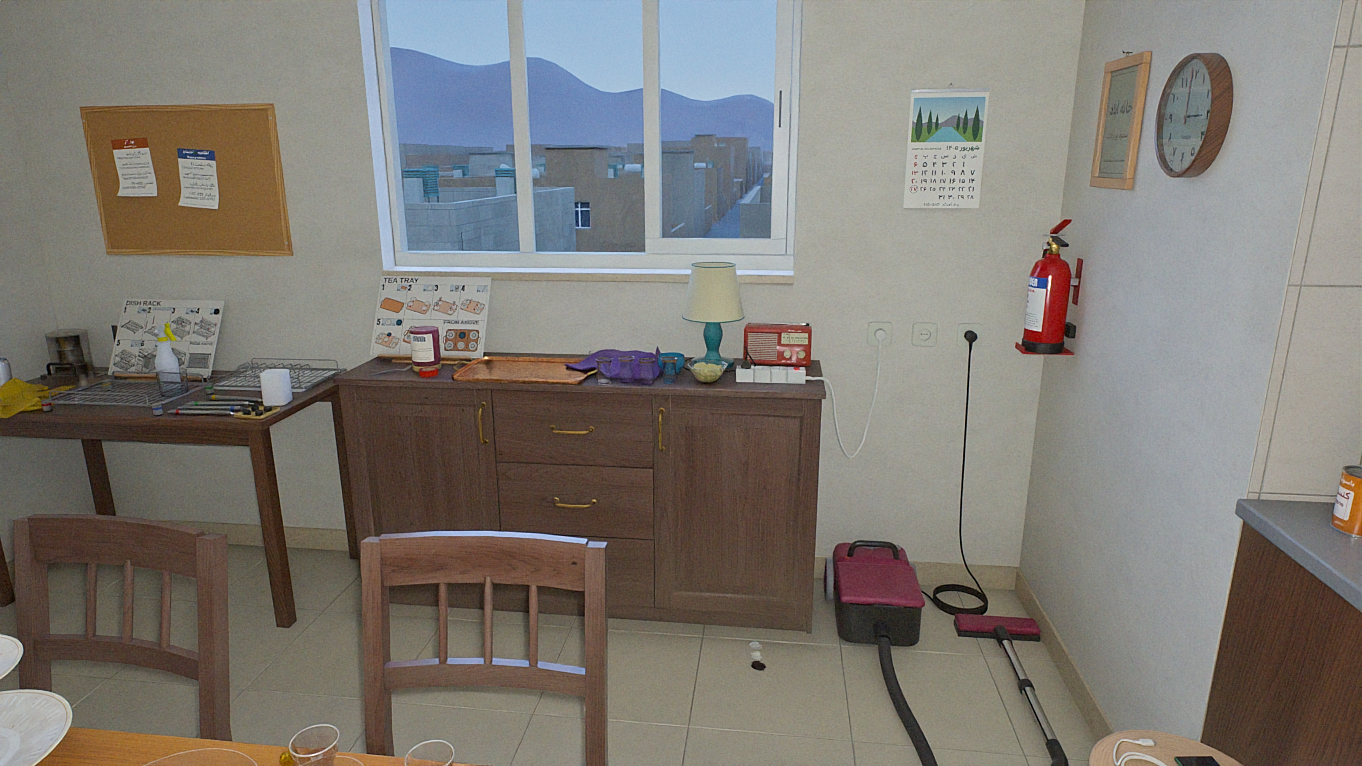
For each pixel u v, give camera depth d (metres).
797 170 2.733
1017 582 2.943
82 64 2.944
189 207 3.020
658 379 2.624
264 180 2.954
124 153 2.997
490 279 2.911
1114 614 2.143
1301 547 1.368
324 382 2.999
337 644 2.675
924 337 2.794
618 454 2.618
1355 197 1.404
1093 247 2.355
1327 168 1.398
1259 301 1.539
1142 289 2.032
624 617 2.807
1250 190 1.579
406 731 2.264
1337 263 1.434
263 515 2.664
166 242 3.069
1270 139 1.519
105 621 2.819
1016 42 2.526
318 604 2.918
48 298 3.193
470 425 2.667
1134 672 2.017
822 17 2.581
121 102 2.962
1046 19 2.499
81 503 3.373
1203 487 1.720
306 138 2.905
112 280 3.154
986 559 2.977
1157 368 1.941
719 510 2.623
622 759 2.152
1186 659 1.770
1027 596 2.826
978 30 2.531
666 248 2.939
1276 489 1.550
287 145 2.921
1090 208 2.386
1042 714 2.240
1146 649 1.957
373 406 2.697
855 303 2.800
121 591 3.016
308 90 2.859
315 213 2.974
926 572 3.009
